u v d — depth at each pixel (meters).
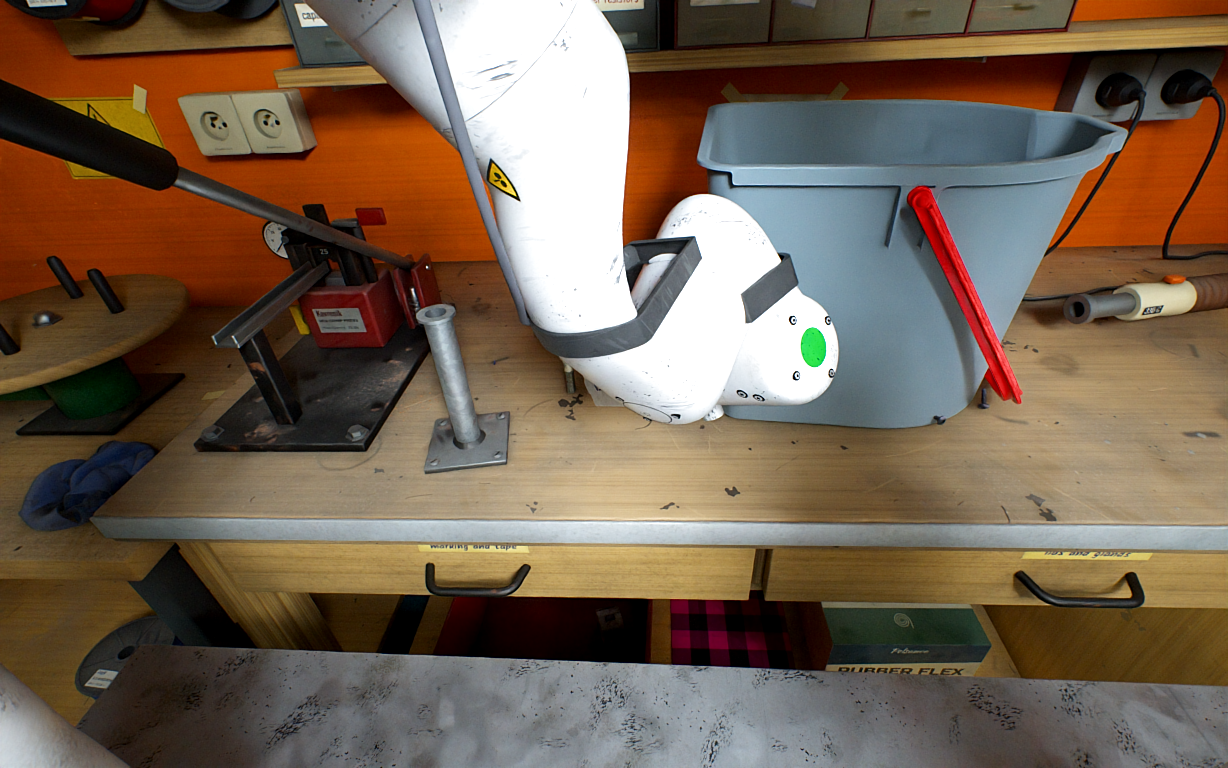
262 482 0.542
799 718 0.423
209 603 0.714
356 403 0.623
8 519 0.626
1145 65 0.740
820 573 0.538
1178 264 0.845
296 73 0.680
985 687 0.435
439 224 0.964
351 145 0.895
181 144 0.907
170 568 0.657
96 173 0.941
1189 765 0.386
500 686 0.452
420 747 0.418
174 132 0.897
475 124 0.213
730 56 0.648
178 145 0.909
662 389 0.287
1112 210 0.895
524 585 0.573
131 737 0.433
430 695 0.449
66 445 0.731
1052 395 0.598
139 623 1.120
